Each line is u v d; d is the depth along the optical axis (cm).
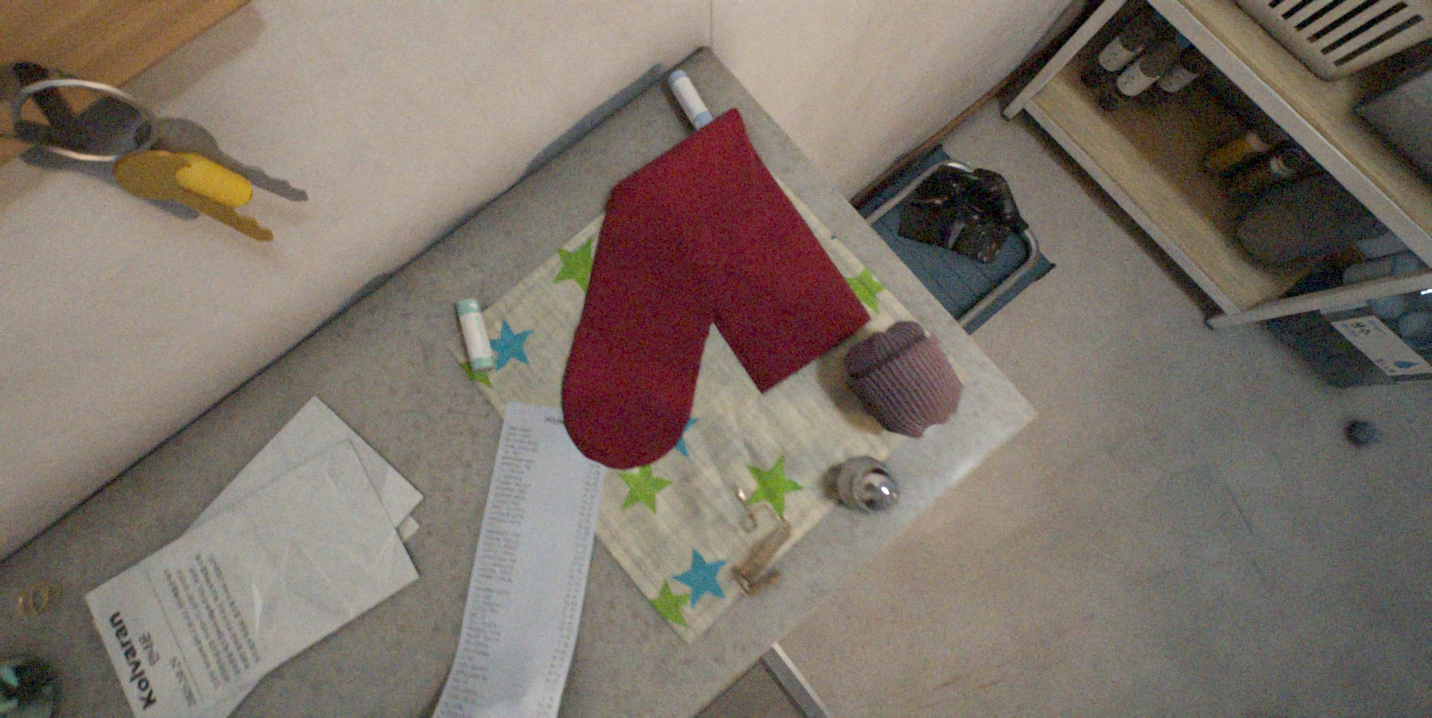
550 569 30.3
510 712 27.4
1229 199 117.3
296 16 18.4
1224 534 116.3
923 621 114.1
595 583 30.3
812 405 31.6
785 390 31.7
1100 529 116.6
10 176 16.8
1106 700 111.5
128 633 29.8
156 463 31.5
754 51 40.5
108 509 31.1
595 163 34.1
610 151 34.2
